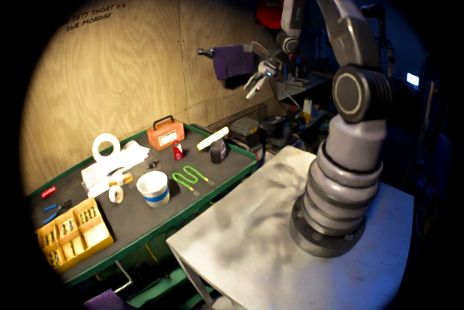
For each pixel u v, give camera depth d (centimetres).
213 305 78.4
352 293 28.2
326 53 240.3
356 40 23.3
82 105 68.4
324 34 219.4
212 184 62.3
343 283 31.2
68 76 57.6
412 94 275.7
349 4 23.7
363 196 30.1
